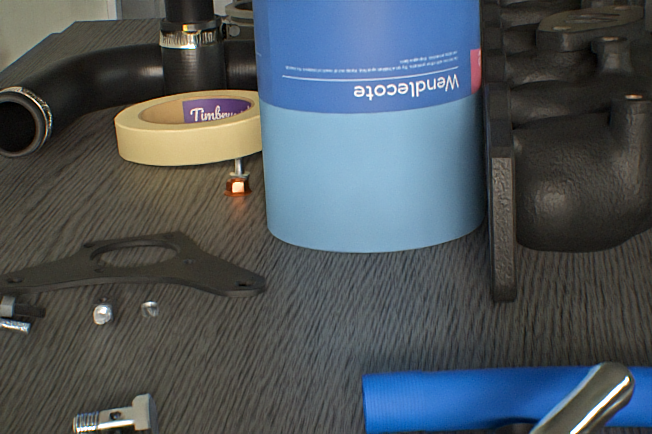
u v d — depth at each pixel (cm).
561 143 79.3
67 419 69.2
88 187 104.6
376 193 87.6
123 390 72.0
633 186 79.2
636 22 98.6
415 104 86.6
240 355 75.2
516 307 79.4
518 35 105.1
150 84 124.9
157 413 69.3
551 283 82.5
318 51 86.0
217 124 107.8
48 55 148.9
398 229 88.3
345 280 84.6
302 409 68.9
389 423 65.2
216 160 108.0
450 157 88.6
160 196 101.7
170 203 100.1
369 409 64.9
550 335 75.6
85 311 82.1
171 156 107.9
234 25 119.6
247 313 80.6
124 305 82.7
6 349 77.5
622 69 91.3
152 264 87.5
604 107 86.7
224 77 119.8
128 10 313.9
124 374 73.7
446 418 65.1
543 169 78.7
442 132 87.9
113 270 86.9
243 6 149.5
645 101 78.5
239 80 124.1
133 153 109.5
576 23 98.7
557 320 77.4
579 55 96.6
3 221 98.2
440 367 72.6
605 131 80.0
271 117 89.8
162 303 82.6
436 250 88.6
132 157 109.7
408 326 77.7
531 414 65.0
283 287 84.0
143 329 79.2
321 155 87.7
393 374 65.8
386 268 86.1
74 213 99.1
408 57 85.8
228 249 90.7
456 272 84.9
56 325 80.4
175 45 117.4
